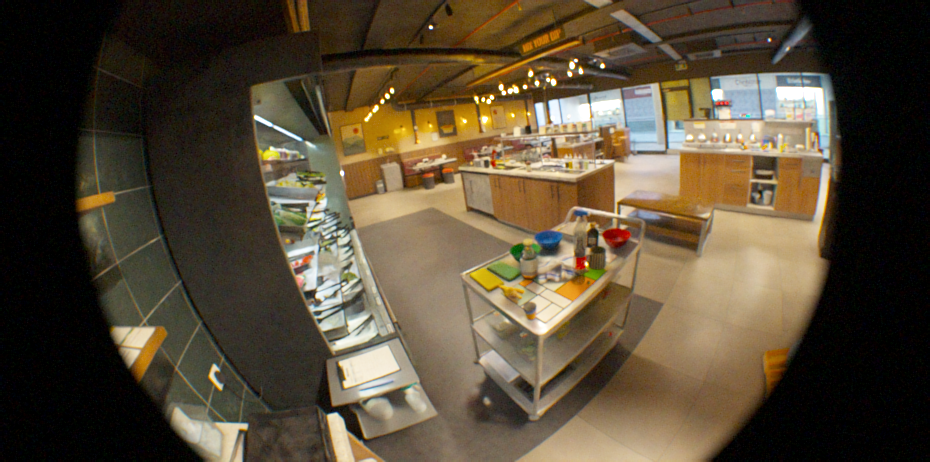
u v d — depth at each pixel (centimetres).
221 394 36.0
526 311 74.0
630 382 84.5
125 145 27.3
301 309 73.6
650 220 243.8
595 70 537.6
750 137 174.6
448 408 101.0
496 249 306.2
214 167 57.3
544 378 72.6
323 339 77.3
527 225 327.0
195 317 47.9
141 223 33.0
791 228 92.3
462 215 463.3
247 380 56.0
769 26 114.9
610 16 271.4
